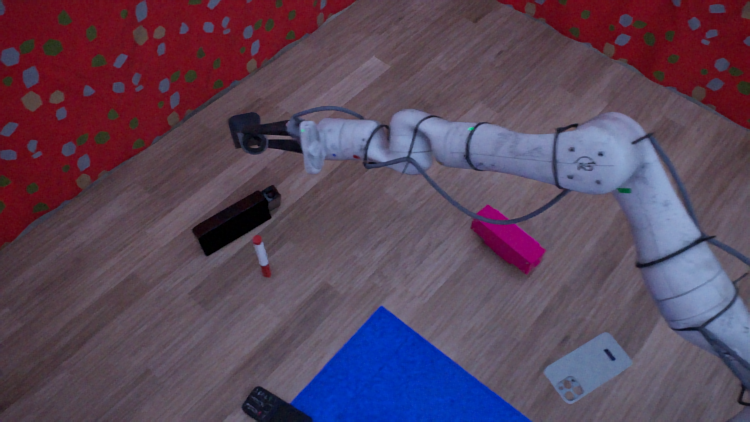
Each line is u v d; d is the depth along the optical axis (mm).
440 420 1031
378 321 1133
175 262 1206
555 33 1609
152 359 1092
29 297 1159
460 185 1320
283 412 1025
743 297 1171
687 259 722
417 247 1230
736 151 1382
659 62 1463
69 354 1096
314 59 1543
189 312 1145
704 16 1322
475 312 1150
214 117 1428
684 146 1389
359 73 1515
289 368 1085
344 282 1184
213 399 1052
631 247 1234
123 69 1204
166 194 1300
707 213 1283
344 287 1178
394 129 945
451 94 1476
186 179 1323
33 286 1173
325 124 1025
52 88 1108
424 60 1544
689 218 745
